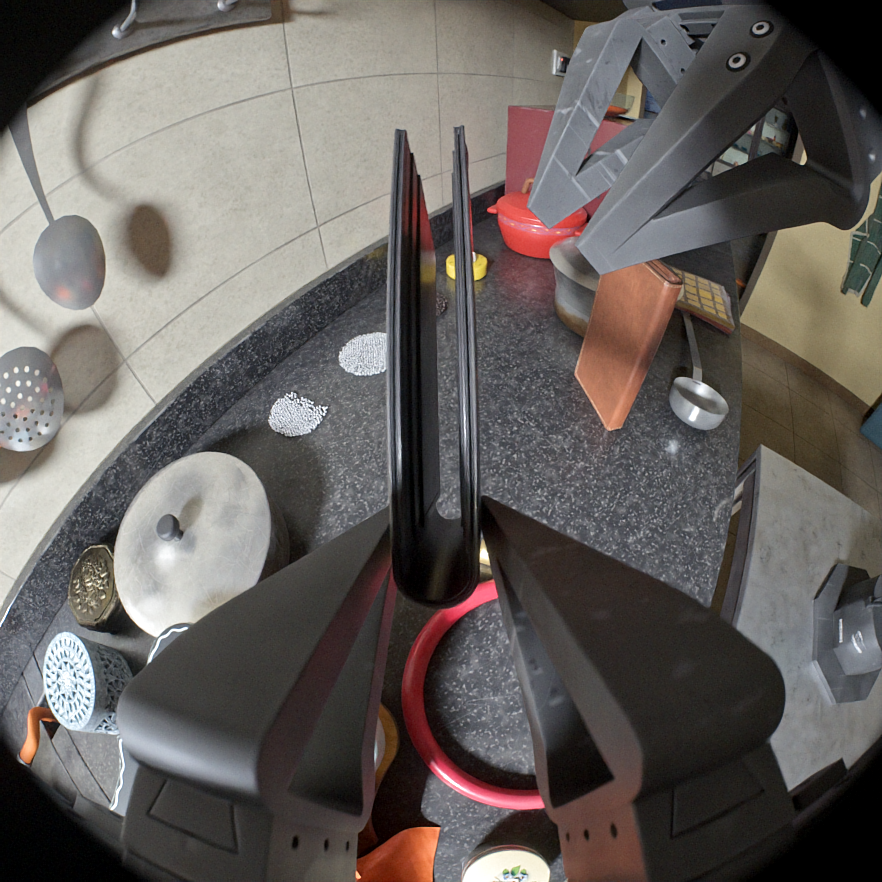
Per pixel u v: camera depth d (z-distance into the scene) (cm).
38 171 11.6
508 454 38.3
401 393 7.1
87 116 12.5
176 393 35.8
